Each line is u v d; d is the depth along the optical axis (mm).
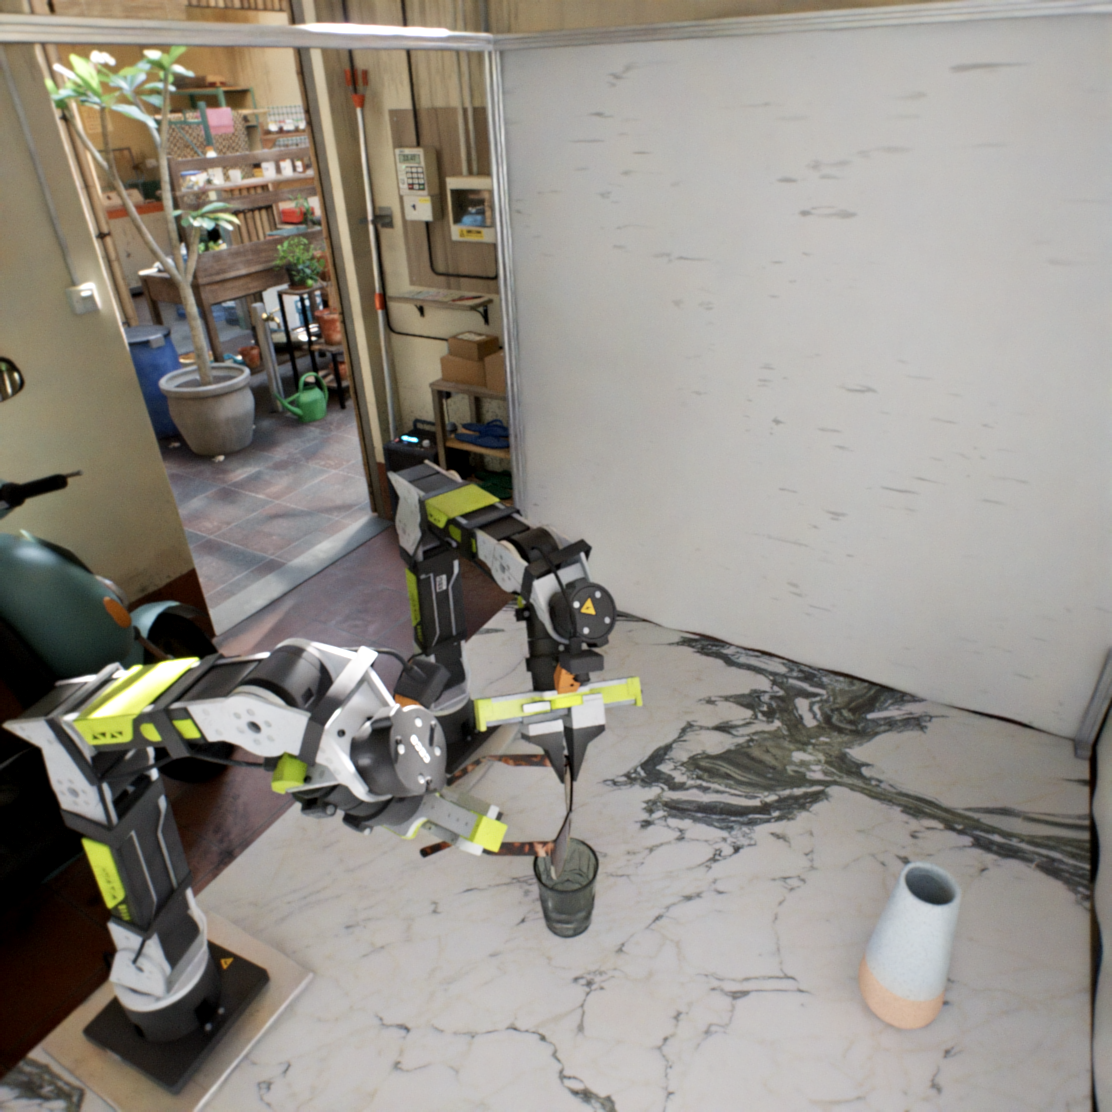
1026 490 1125
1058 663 1218
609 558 1556
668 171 1169
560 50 1162
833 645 1398
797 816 1146
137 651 2107
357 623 3037
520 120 1243
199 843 2168
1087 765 1210
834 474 1253
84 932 1948
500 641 1532
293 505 3926
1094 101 904
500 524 924
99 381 2400
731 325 1227
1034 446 1094
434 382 3080
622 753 1266
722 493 1369
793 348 1198
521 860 1098
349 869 1095
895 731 1287
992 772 1205
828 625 1383
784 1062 862
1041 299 1014
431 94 2819
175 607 2436
